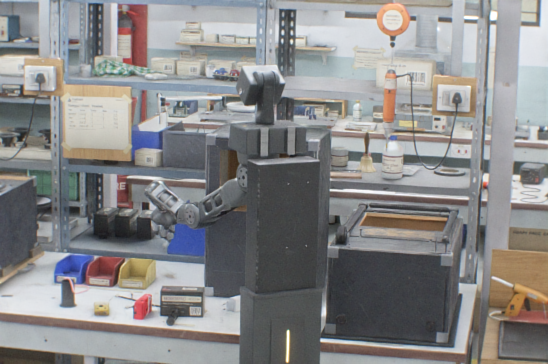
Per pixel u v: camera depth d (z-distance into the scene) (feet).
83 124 17.009
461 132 28.523
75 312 14.777
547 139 27.717
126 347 14.484
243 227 15.309
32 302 15.109
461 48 14.203
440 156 30.366
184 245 17.179
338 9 16.107
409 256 13.772
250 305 12.762
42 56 15.203
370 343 13.935
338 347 13.938
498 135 17.470
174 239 17.191
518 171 30.061
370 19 30.077
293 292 12.842
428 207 15.698
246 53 30.828
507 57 17.243
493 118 17.440
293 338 12.943
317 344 13.084
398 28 14.227
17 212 15.875
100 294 15.524
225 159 15.908
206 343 14.279
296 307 12.897
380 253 13.830
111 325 14.427
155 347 14.412
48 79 15.052
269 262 12.725
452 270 13.931
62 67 15.136
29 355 18.265
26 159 17.497
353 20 30.162
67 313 14.729
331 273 13.995
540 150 27.459
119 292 15.632
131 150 17.603
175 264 16.983
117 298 15.380
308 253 12.891
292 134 12.892
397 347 13.831
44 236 17.620
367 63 30.288
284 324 12.868
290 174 12.636
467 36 29.699
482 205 21.443
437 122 28.116
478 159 16.107
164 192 14.655
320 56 30.484
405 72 16.689
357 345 13.890
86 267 16.067
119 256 17.335
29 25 31.792
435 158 30.400
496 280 15.205
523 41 29.460
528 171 22.844
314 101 30.721
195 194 22.455
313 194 12.787
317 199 12.817
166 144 17.115
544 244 28.629
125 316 14.687
